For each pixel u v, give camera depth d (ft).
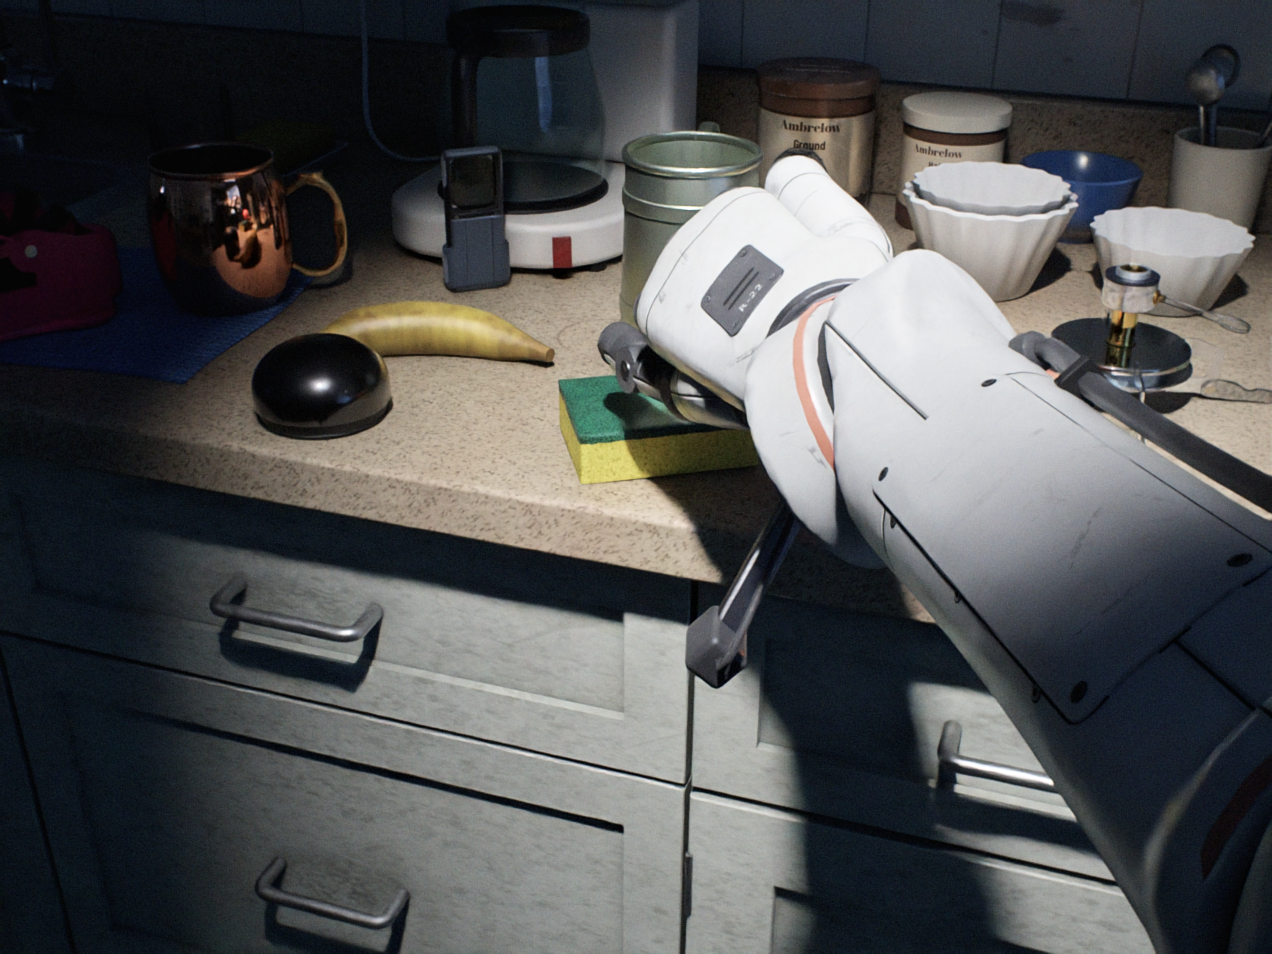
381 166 4.293
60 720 3.342
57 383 2.916
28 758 3.469
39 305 3.109
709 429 2.552
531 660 2.823
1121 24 3.772
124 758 3.360
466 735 2.968
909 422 1.282
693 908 2.954
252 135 4.189
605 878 3.033
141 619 3.097
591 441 2.514
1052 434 1.100
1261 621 0.784
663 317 2.098
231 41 4.527
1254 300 3.383
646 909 3.008
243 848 3.371
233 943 3.551
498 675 2.869
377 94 4.449
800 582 2.418
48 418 2.800
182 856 3.458
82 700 3.313
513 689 2.873
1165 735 0.771
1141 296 2.747
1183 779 0.736
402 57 4.365
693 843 2.872
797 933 2.925
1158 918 0.714
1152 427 1.080
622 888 3.031
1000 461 1.119
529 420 2.785
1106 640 0.865
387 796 3.132
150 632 3.107
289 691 3.052
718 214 2.104
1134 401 1.128
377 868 3.251
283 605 2.970
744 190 2.123
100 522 3.030
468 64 3.208
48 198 4.400
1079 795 0.835
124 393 2.877
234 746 3.218
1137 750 0.782
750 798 2.780
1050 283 3.471
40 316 3.119
